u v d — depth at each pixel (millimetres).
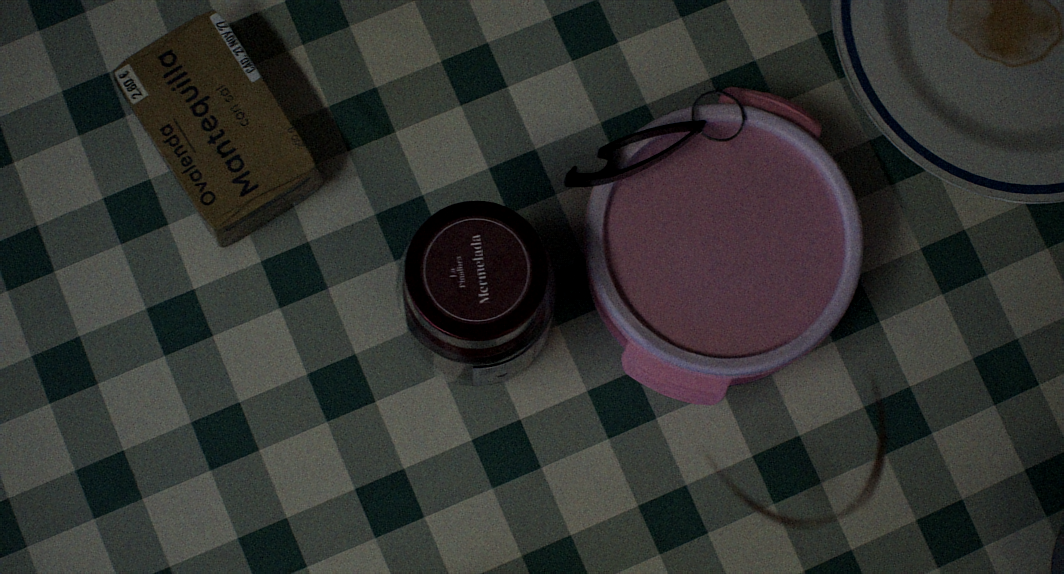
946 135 977
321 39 994
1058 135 987
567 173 919
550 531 944
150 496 940
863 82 979
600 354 964
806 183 943
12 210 968
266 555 936
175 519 938
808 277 933
